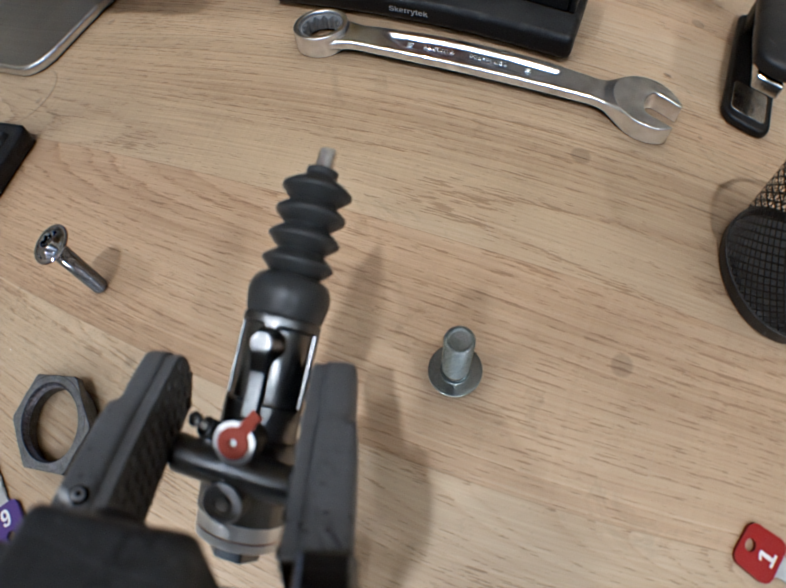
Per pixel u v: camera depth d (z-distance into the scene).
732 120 0.276
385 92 0.303
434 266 0.253
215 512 0.109
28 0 0.402
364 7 0.326
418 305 0.246
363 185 0.275
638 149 0.275
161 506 0.214
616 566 0.191
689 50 0.311
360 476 0.216
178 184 0.287
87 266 0.243
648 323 0.234
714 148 0.273
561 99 0.293
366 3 0.321
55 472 0.208
